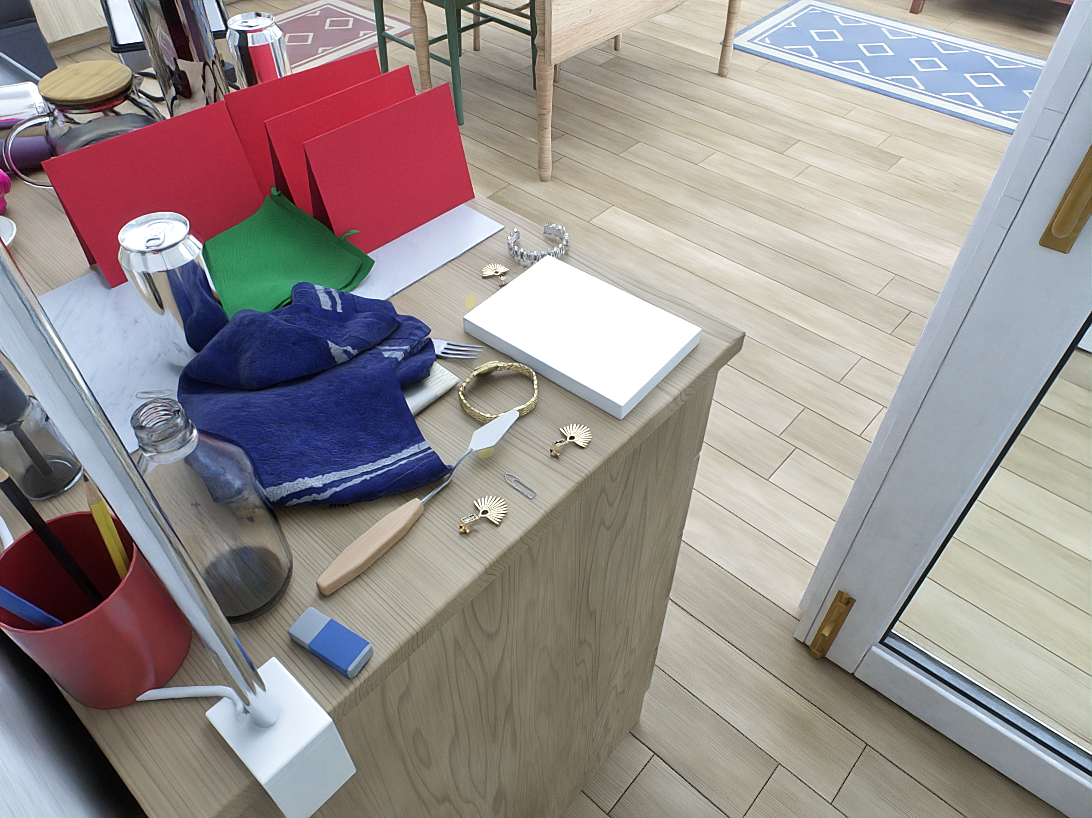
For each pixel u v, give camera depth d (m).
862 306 2.110
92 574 0.513
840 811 1.248
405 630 0.529
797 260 2.255
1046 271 0.795
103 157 0.741
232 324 0.662
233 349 0.655
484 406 0.673
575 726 1.033
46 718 0.561
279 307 0.734
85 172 0.736
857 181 2.547
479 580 0.565
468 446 0.642
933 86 3.005
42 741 0.487
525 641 0.729
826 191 2.506
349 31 3.384
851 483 1.698
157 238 0.628
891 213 2.418
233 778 0.464
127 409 0.667
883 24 3.422
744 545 1.589
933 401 0.967
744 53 3.234
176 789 0.460
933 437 0.996
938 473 1.023
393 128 0.793
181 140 0.781
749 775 1.284
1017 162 0.757
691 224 2.380
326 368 0.659
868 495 1.125
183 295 0.640
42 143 0.925
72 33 3.153
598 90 3.005
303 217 0.811
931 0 3.627
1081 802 1.193
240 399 0.627
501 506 0.597
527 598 0.680
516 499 0.604
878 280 2.188
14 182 0.923
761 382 1.912
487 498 0.602
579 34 2.209
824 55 3.203
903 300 2.127
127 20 2.003
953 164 2.618
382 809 0.666
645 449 0.719
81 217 0.745
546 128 2.417
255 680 0.439
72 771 0.505
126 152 0.753
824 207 2.443
